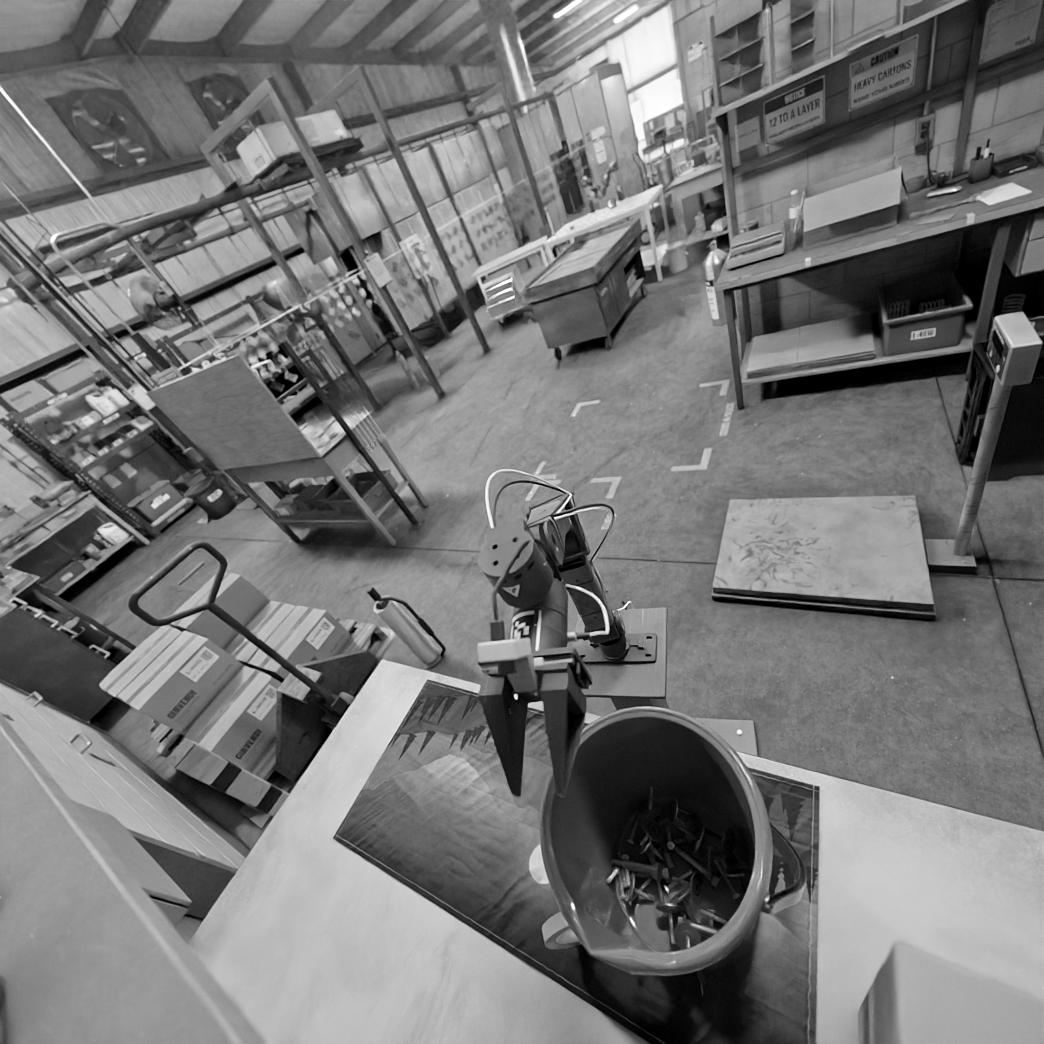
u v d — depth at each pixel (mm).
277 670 2351
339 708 2178
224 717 2233
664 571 2327
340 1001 748
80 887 313
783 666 1753
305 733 2263
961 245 2614
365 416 3282
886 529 1913
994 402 1368
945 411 2396
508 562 437
